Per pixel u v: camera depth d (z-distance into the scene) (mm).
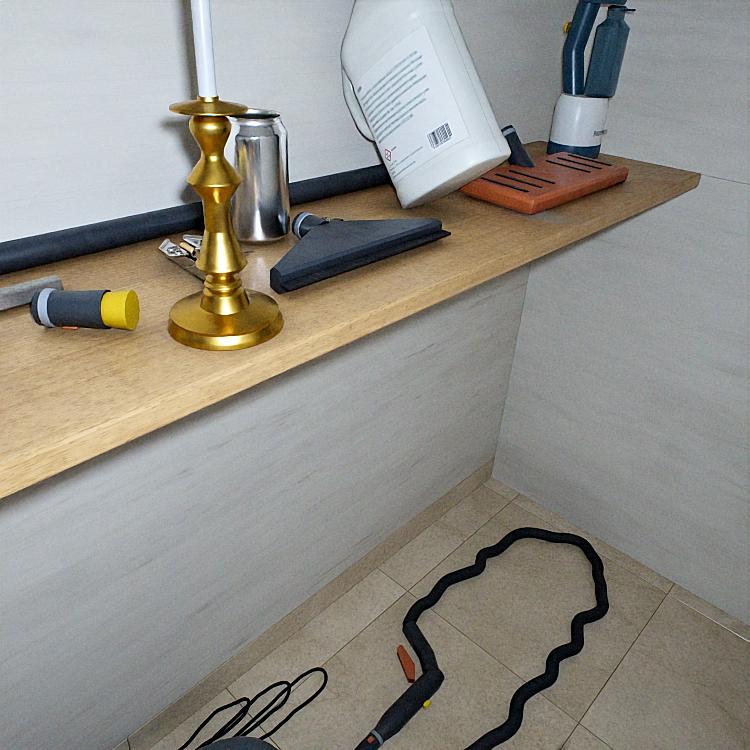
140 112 627
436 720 1113
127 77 605
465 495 1601
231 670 1135
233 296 473
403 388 1188
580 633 1253
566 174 872
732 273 1098
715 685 1196
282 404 955
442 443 1397
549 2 1048
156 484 834
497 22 971
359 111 785
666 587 1391
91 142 604
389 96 702
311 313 520
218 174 426
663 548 1390
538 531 1486
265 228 630
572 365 1385
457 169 678
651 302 1214
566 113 991
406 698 1106
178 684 1040
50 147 580
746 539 1251
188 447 850
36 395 402
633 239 1195
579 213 798
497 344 1403
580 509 1511
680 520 1337
